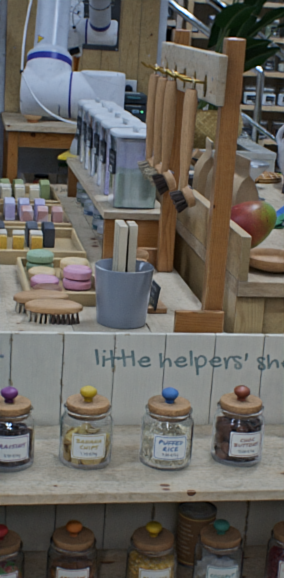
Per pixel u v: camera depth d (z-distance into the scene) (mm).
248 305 2102
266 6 8046
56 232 2746
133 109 4789
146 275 2028
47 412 1969
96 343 1949
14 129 4538
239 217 2267
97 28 4204
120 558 2031
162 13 5005
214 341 1987
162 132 2185
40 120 4742
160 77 2248
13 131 4559
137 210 2574
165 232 2481
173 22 7919
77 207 3225
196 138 4968
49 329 2015
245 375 2017
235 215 2273
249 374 2017
